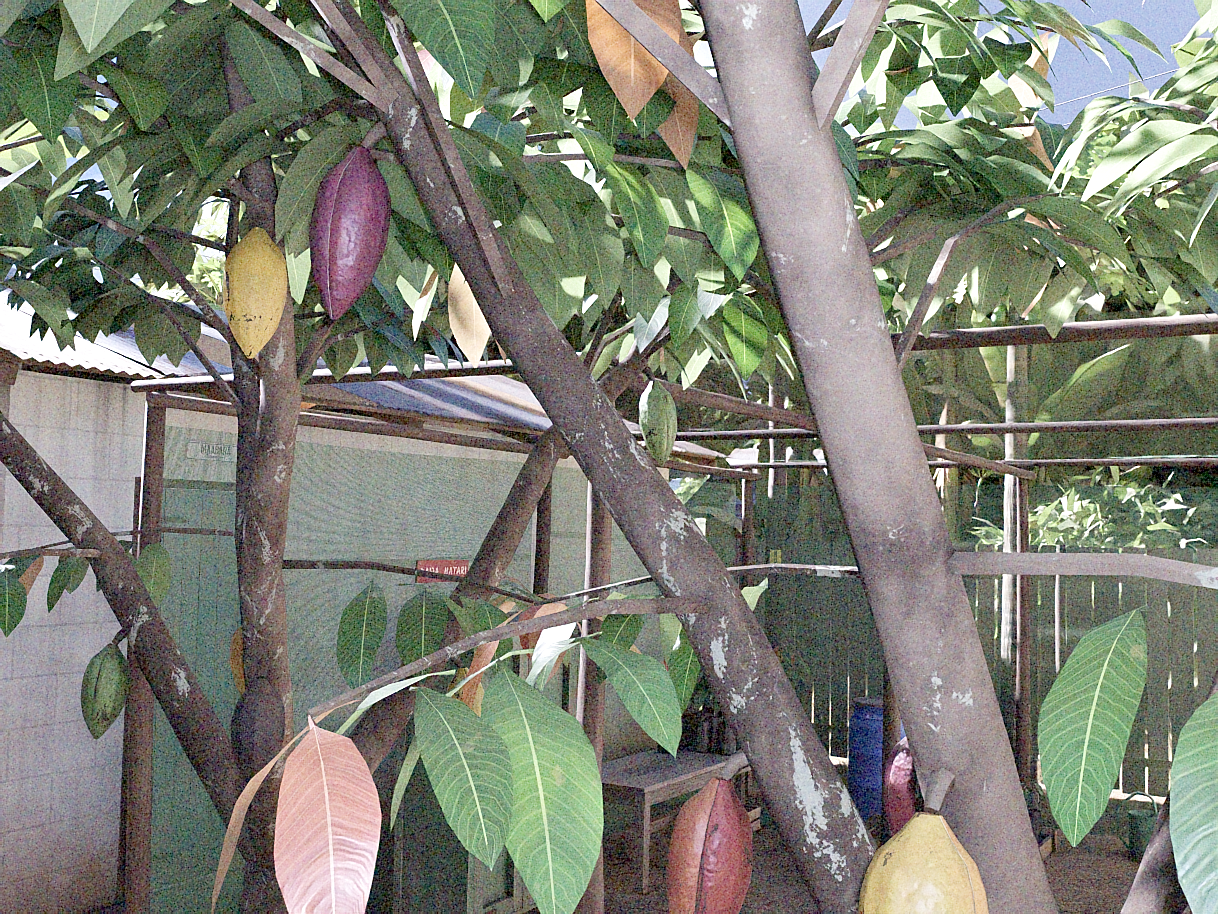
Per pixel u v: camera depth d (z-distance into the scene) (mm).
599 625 3659
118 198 2081
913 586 881
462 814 806
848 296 783
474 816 810
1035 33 2256
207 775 2405
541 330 1307
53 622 5884
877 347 802
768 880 6838
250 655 2136
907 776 1496
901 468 839
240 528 2803
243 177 1750
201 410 4805
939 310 2214
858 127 2513
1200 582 700
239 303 1691
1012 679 8188
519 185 1593
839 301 783
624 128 1812
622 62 1299
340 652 1917
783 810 1189
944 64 2408
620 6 755
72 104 1321
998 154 2314
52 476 2450
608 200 2161
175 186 1728
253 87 1670
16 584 2211
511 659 5837
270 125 1765
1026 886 964
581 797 871
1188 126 1927
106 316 3374
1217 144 1800
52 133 1296
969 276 2205
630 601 1121
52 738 5872
